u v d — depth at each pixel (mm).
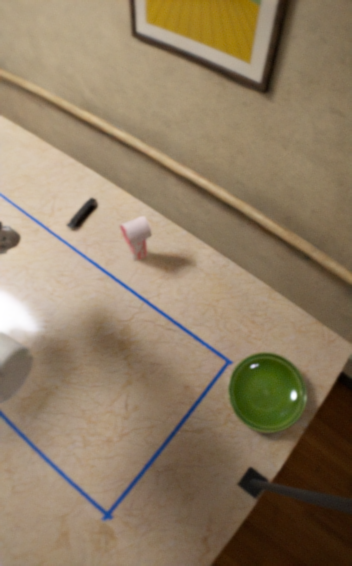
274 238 1404
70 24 1183
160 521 863
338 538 1563
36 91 1572
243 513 870
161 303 1104
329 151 946
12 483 892
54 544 833
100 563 818
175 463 922
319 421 1799
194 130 1241
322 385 1004
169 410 978
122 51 1147
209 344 1053
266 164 1144
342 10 632
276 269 1551
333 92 804
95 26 1122
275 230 1247
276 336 1063
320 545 1554
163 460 925
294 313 1093
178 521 863
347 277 1172
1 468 907
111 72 1269
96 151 1806
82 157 1957
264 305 1103
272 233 1390
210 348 1048
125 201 1259
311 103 869
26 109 1945
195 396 993
